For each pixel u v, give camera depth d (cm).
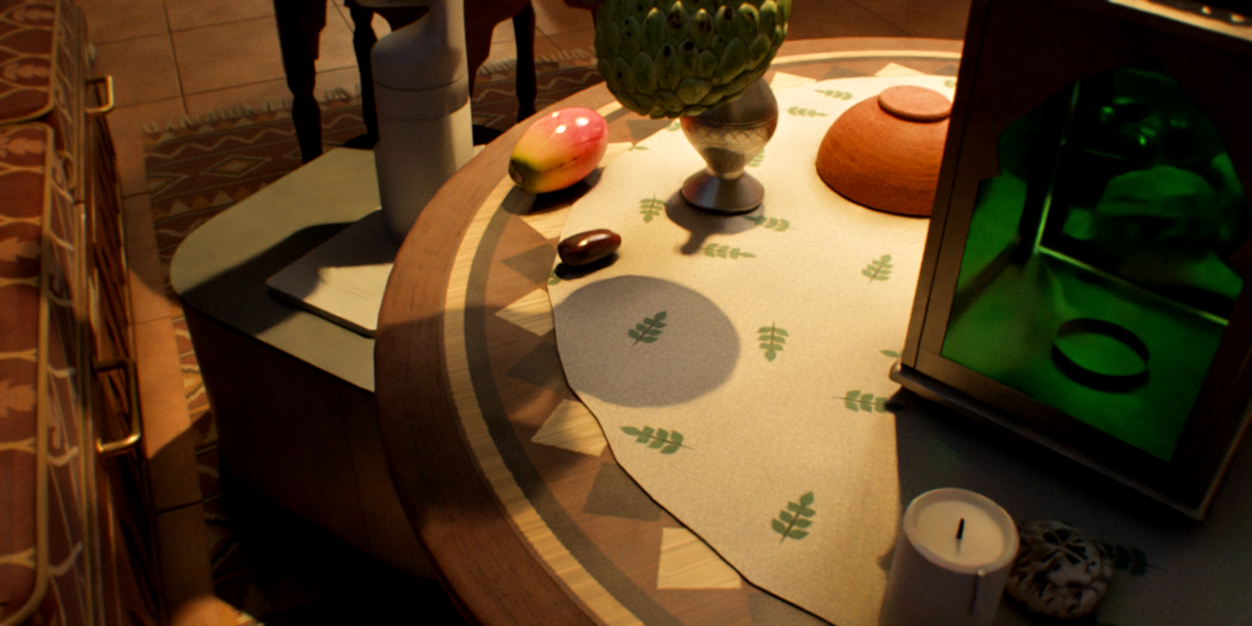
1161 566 43.6
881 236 65.0
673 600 42.2
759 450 49.3
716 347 55.6
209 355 103.8
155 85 217.4
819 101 81.0
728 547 44.4
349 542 107.5
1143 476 44.8
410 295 59.2
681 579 43.1
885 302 59.2
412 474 47.8
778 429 50.5
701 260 62.3
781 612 41.8
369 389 90.8
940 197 45.6
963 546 37.4
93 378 90.6
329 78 220.1
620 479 47.8
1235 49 34.3
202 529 117.5
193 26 245.6
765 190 69.3
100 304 110.7
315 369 93.6
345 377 92.0
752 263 62.2
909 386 50.9
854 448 49.5
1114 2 36.3
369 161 124.6
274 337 96.5
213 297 101.5
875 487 47.4
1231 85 35.5
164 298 154.2
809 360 54.8
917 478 47.9
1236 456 46.6
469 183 69.8
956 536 37.7
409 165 102.0
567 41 238.1
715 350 55.4
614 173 70.8
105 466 85.4
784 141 75.2
